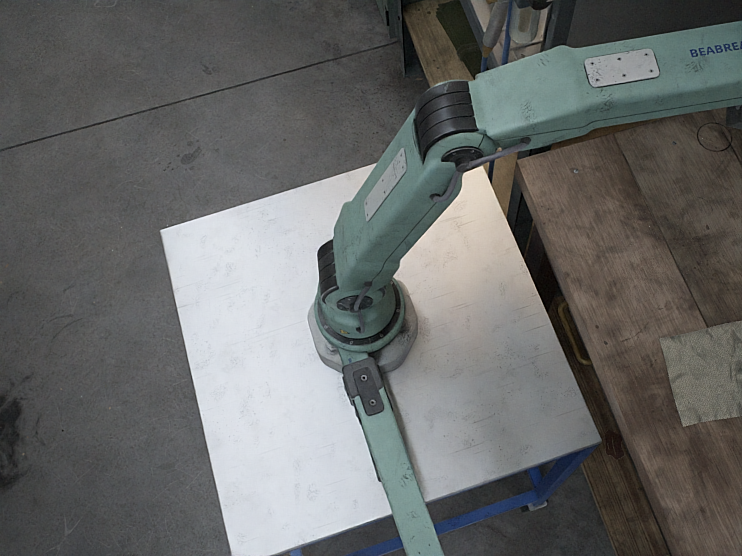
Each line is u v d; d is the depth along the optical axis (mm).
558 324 1824
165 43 2517
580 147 1272
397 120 2344
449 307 1264
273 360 1245
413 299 1273
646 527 1633
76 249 2231
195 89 2435
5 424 2035
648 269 1179
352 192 1361
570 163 1262
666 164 1251
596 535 1839
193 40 2515
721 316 1143
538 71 730
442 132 732
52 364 2094
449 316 1258
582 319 1155
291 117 2371
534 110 717
